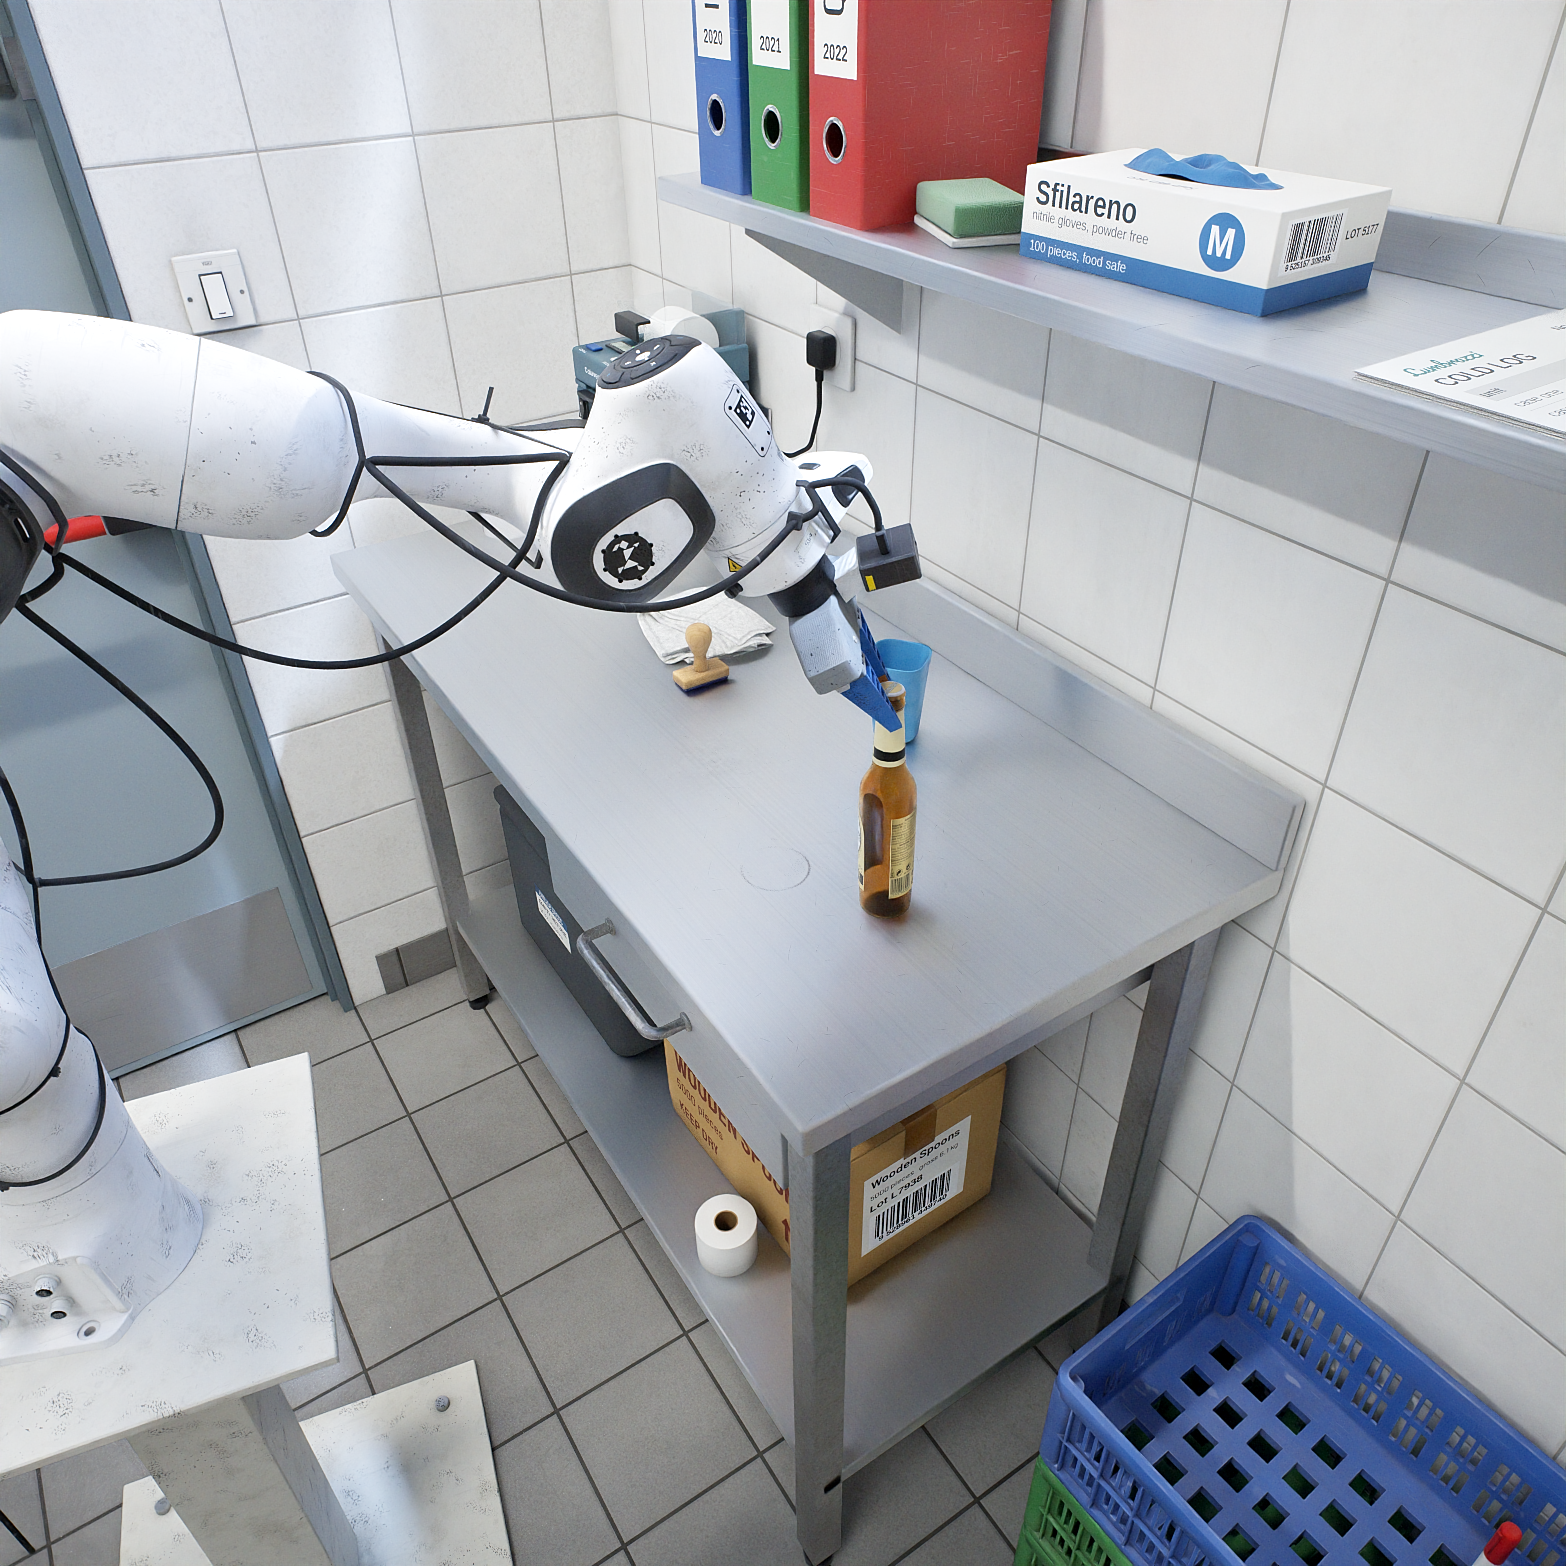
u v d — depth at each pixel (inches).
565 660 58.25
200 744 74.92
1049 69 42.02
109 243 57.96
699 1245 60.72
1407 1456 48.06
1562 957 37.08
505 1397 65.34
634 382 29.76
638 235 70.53
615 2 64.13
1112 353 43.88
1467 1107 41.93
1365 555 38.08
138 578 68.19
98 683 69.82
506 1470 62.31
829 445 61.20
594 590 31.41
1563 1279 41.02
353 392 30.20
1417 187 33.06
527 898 78.24
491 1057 84.64
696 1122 66.61
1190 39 37.21
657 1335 68.01
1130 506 45.62
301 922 85.33
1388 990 43.09
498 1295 70.14
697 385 30.02
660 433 30.26
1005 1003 39.69
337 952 85.55
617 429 30.27
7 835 71.26
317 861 80.99
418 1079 83.17
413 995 89.61
